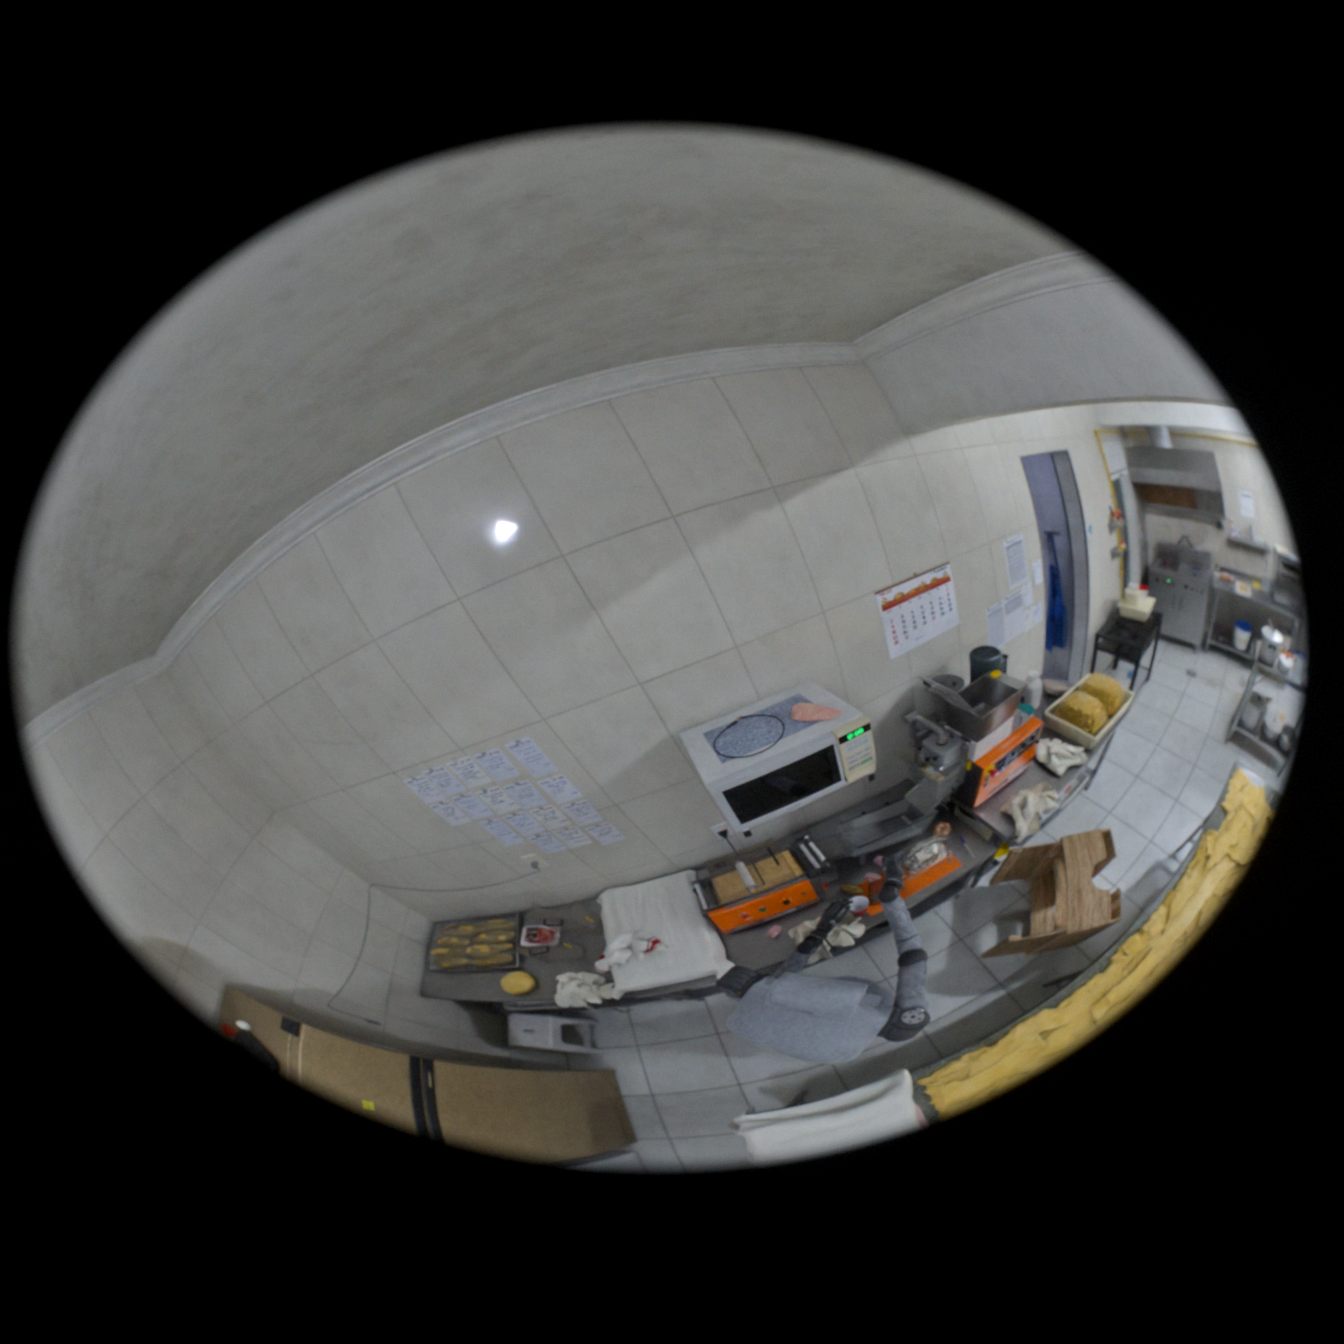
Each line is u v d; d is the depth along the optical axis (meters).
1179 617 1.364
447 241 0.139
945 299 0.398
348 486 0.791
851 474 1.079
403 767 1.166
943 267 0.241
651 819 1.427
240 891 0.615
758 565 1.138
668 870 1.582
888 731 1.500
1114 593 1.711
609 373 0.807
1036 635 1.548
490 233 0.151
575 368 0.728
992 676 1.161
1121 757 1.304
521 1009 1.123
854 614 1.258
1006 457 1.144
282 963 0.480
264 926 0.579
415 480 0.872
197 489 0.330
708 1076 0.632
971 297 0.332
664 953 1.072
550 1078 0.475
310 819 1.174
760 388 0.932
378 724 1.096
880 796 1.609
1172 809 0.646
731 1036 0.915
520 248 0.208
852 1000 0.381
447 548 0.962
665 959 1.039
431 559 0.963
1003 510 1.233
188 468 0.258
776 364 0.891
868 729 0.974
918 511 1.165
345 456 0.651
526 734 1.201
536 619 1.081
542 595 1.060
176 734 0.751
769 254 0.307
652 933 1.193
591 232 0.204
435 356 0.440
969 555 1.273
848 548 1.169
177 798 0.602
